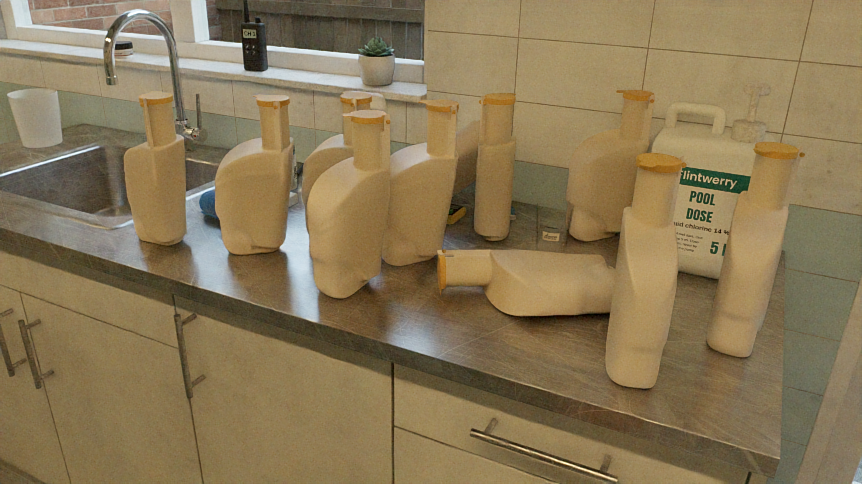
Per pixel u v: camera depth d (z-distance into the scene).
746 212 0.881
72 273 1.289
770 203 0.884
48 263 1.315
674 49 1.200
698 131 1.090
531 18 1.295
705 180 1.058
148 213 1.165
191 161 1.683
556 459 0.867
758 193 0.888
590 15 1.244
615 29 1.233
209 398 1.232
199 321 1.163
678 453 0.829
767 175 0.873
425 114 1.475
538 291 0.966
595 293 0.970
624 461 0.870
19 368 1.529
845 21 1.068
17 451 1.697
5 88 2.121
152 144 1.095
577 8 1.250
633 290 0.773
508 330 0.965
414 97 1.444
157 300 1.196
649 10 1.195
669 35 1.195
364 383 1.034
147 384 1.309
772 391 0.840
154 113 1.083
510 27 1.320
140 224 1.210
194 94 1.762
